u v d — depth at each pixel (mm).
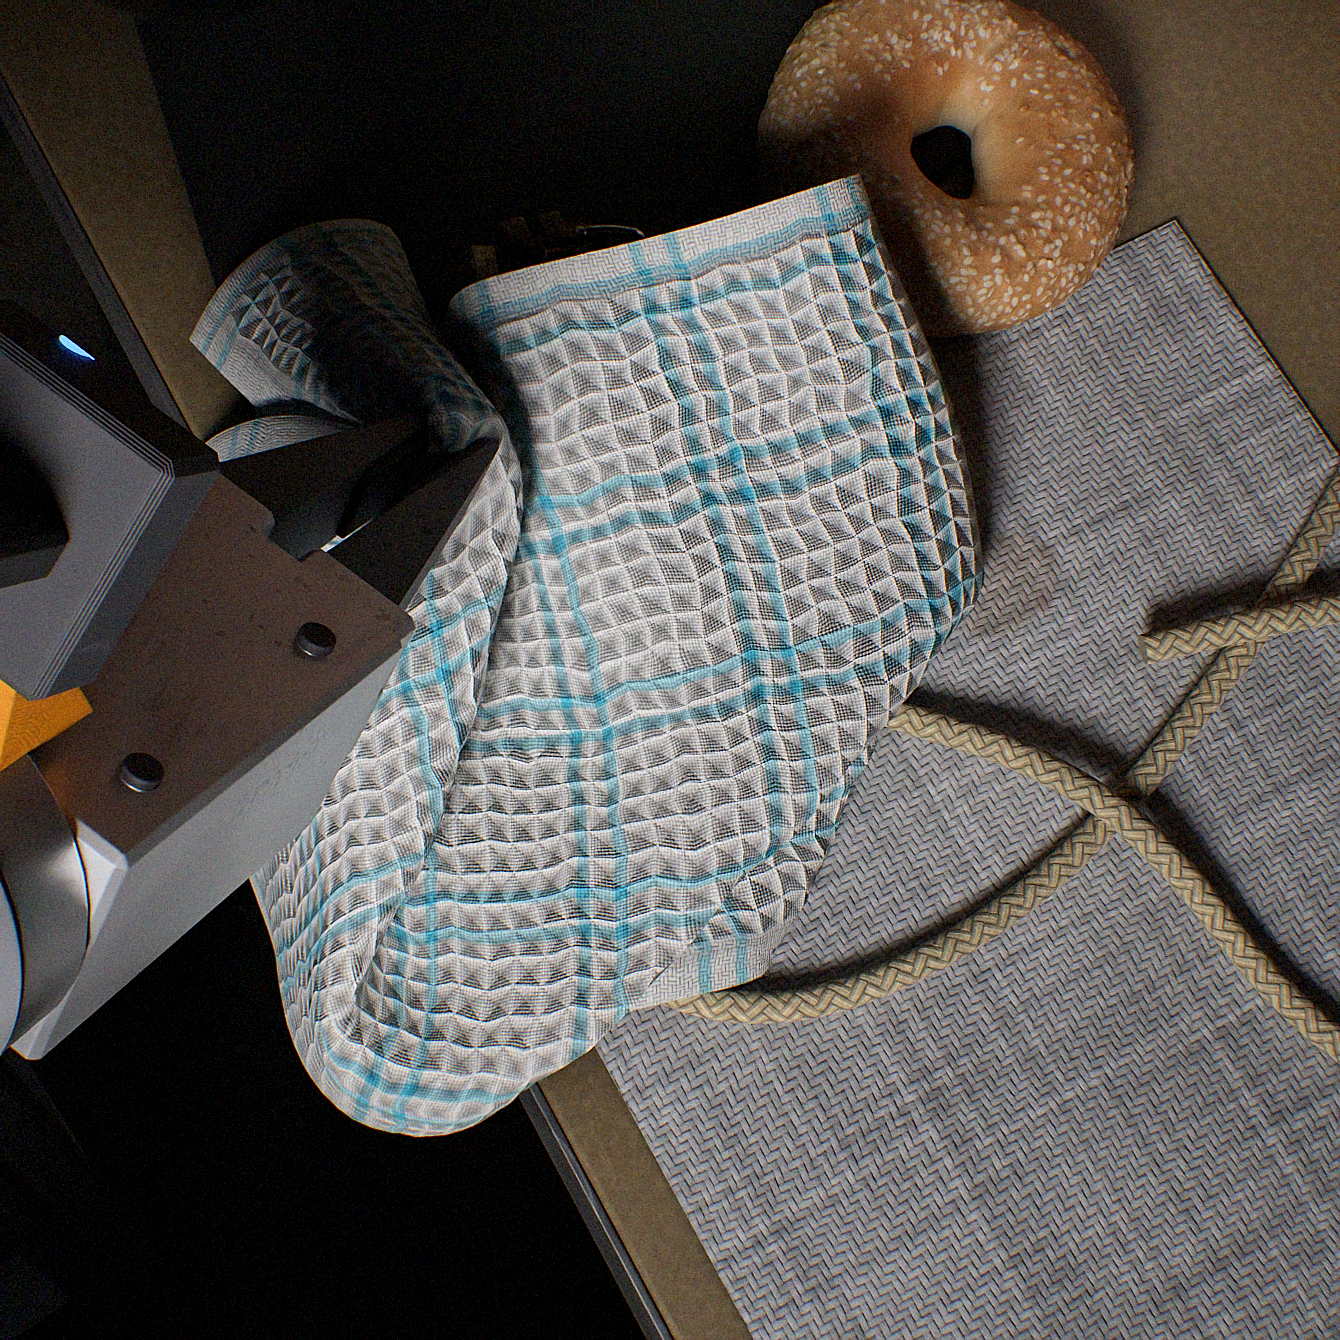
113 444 303
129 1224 1136
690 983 503
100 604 308
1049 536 553
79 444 304
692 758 502
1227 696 541
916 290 550
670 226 573
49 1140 922
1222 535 555
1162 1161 505
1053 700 539
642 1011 511
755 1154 501
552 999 498
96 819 348
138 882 355
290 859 524
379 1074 499
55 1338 1302
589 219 573
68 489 305
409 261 567
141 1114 1346
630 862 501
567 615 509
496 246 541
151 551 312
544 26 591
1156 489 558
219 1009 1368
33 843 338
